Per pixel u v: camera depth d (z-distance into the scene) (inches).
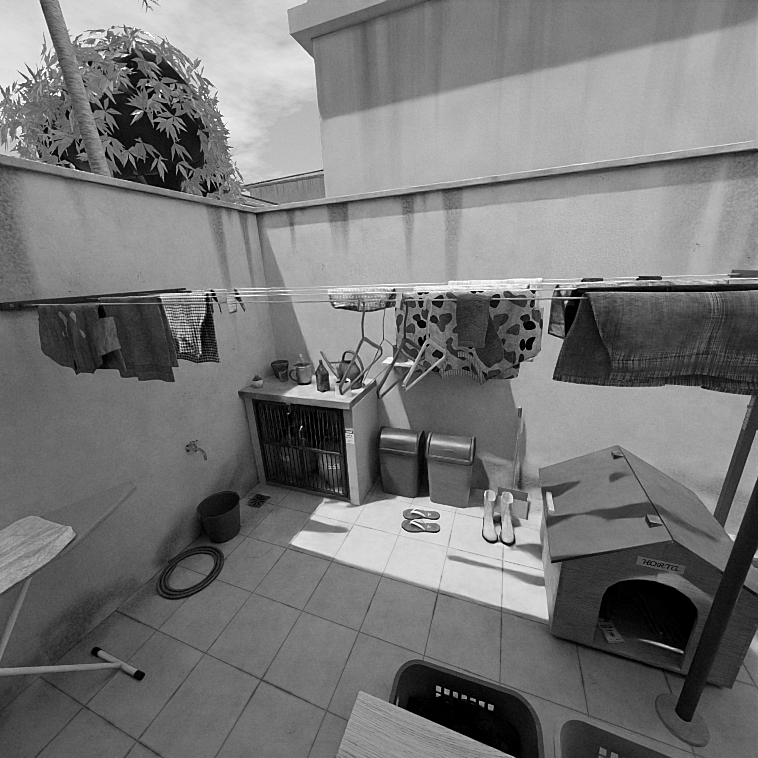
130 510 77.98
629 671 60.38
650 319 25.63
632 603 70.18
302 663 64.06
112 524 74.48
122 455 75.49
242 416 109.95
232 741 53.81
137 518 79.65
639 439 89.57
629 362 26.58
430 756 31.45
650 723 53.54
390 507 104.57
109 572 74.56
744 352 24.46
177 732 55.19
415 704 53.03
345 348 112.84
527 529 93.41
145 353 64.48
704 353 25.23
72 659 66.63
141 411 78.82
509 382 97.08
